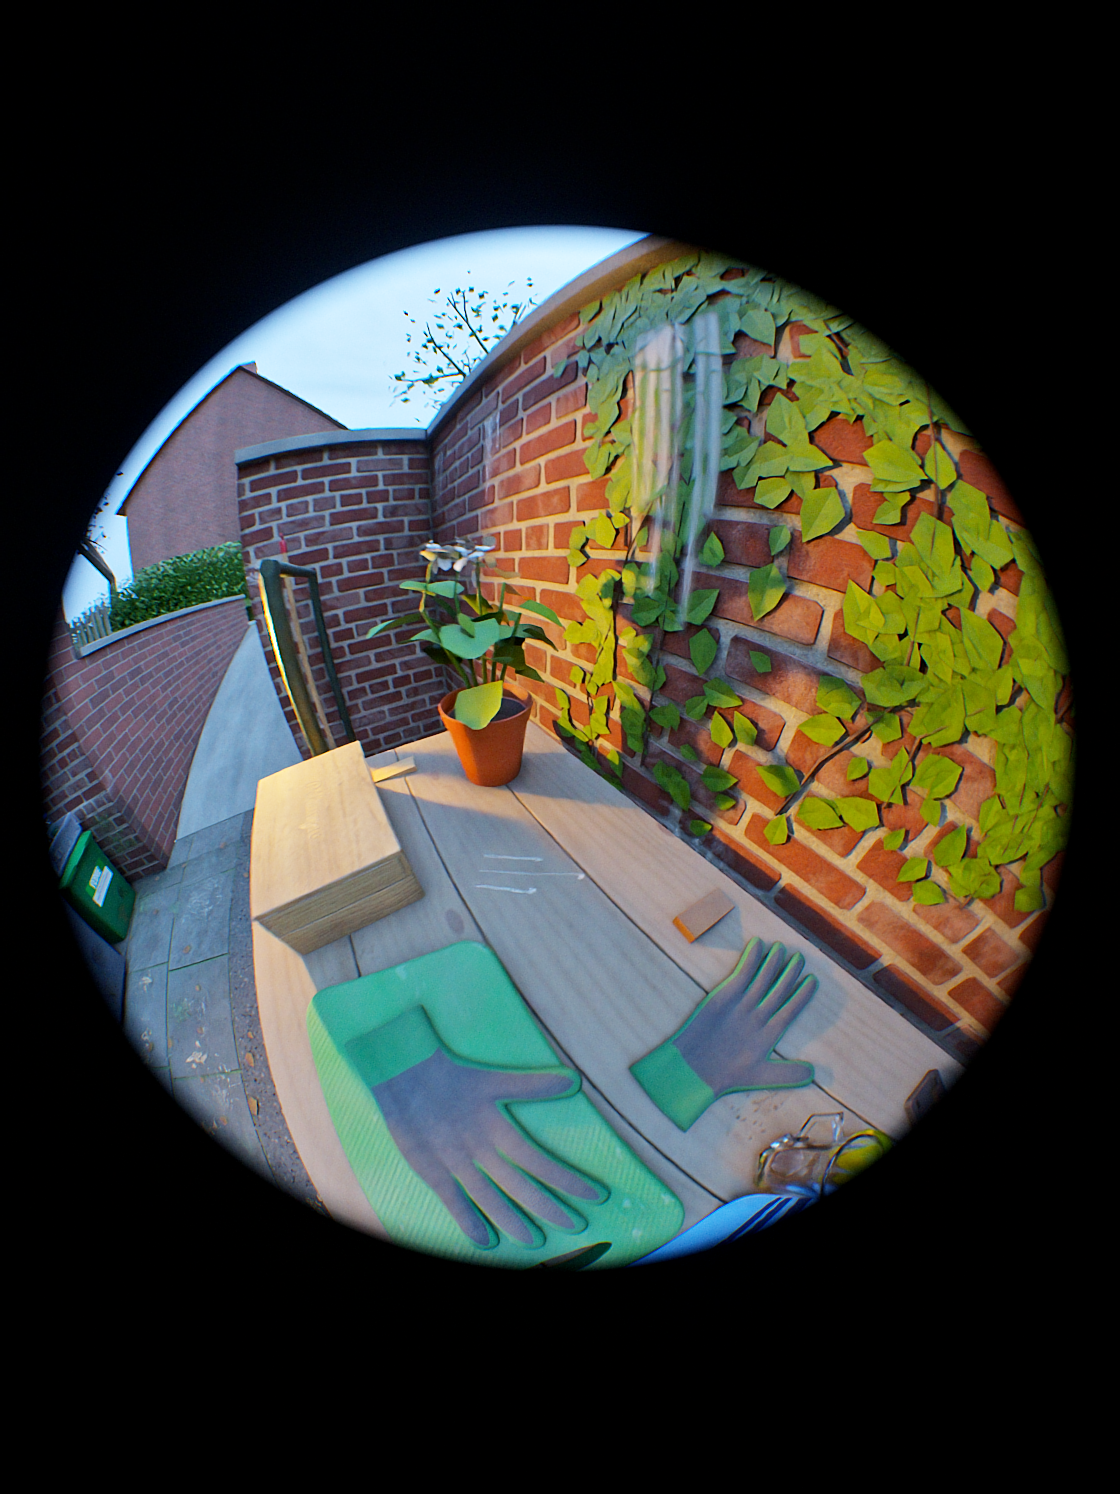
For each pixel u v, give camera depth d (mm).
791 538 235
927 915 174
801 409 137
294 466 608
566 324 244
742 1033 190
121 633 540
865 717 235
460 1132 111
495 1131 114
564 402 366
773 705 334
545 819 452
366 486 840
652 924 314
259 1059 372
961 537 78
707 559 328
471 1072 155
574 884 361
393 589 1159
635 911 329
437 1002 210
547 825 442
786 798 346
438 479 924
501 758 469
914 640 162
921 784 185
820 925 321
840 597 220
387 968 231
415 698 1492
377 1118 107
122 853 526
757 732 361
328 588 976
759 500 239
